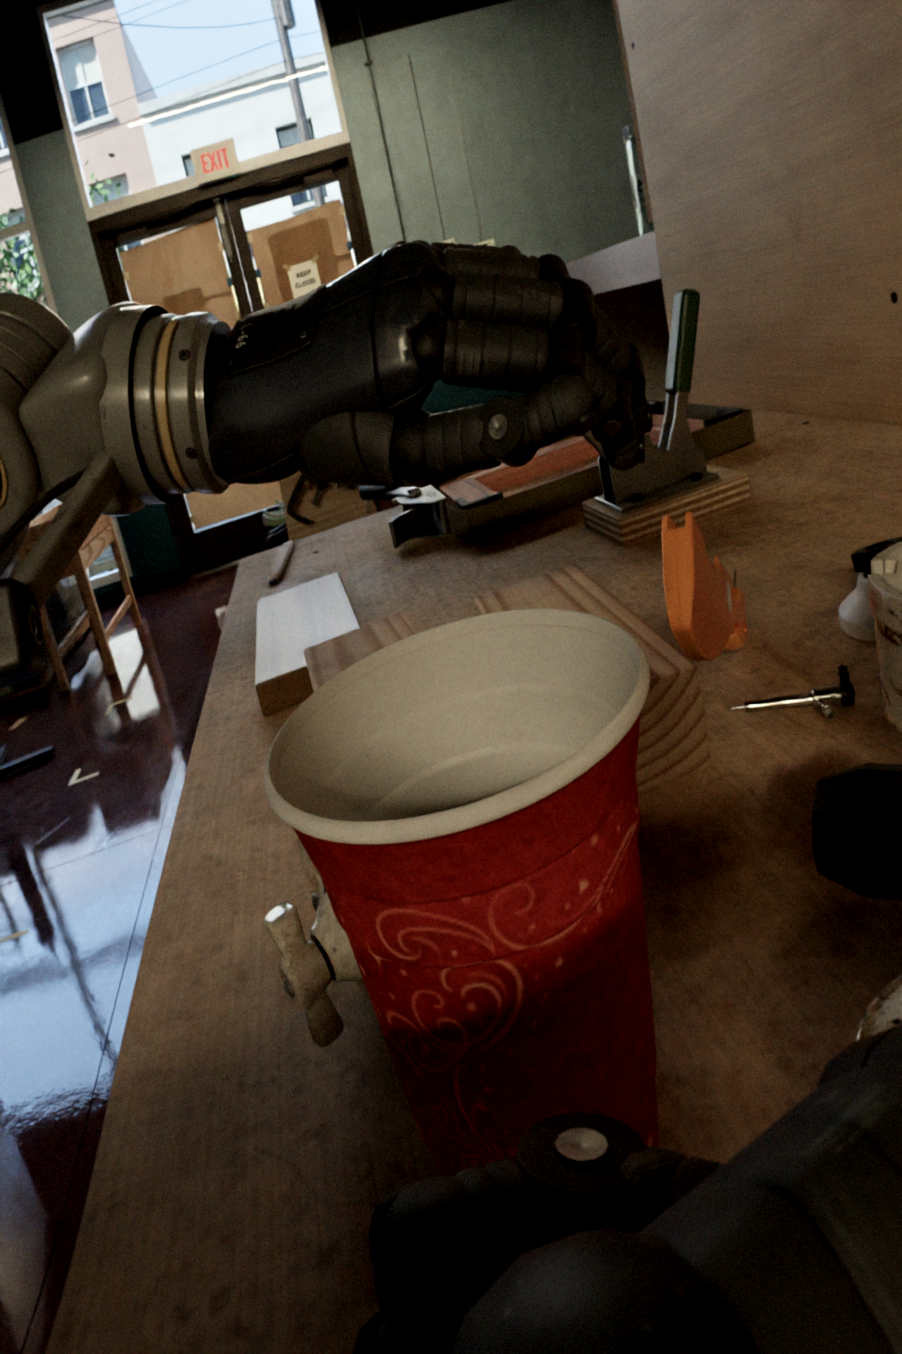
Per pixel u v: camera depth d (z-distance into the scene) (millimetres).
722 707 365
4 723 4124
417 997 146
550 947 140
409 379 267
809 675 367
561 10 5785
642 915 161
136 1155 232
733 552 533
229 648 665
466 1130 154
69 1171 1457
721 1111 195
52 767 3372
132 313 307
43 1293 1262
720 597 339
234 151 5561
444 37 5689
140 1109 248
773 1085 196
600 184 6049
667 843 292
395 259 289
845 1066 62
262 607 669
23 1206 1414
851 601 390
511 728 198
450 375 267
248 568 927
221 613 4870
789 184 760
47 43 5281
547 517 749
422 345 264
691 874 275
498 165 5904
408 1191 82
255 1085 246
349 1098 232
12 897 2465
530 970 140
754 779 311
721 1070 205
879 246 663
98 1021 1833
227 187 5637
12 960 2150
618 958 150
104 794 2975
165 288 5760
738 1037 212
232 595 830
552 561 626
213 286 5811
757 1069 202
